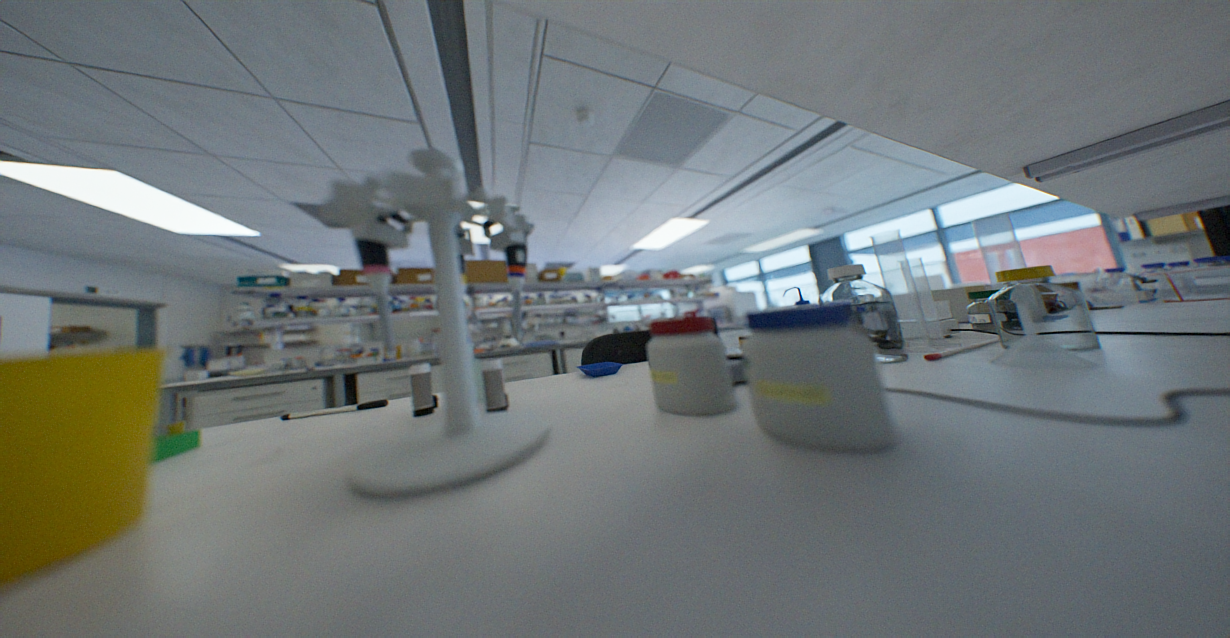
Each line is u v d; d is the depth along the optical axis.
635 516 0.142
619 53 1.258
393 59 1.194
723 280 7.695
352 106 1.405
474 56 1.213
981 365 0.380
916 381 0.333
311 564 0.130
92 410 0.158
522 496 0.169
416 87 1.333
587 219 3.119
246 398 1.631
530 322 2.838
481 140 1.728
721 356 0.298
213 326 4.246
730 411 0.287
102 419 0.161
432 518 0.156
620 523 0.138
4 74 1.115
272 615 0.106
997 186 3.246
